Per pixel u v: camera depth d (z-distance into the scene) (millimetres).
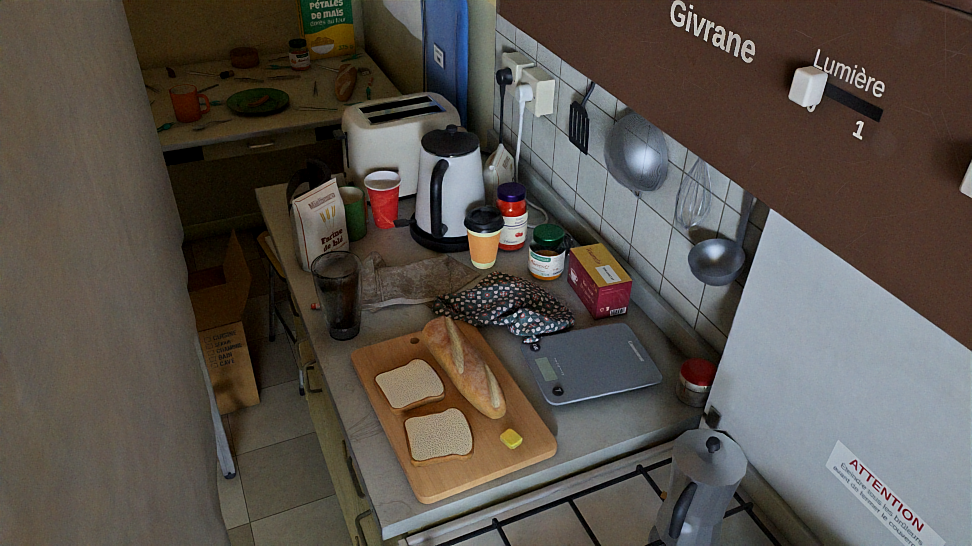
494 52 1837
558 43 574
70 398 335
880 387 869
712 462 924
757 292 1030
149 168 1219
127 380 528
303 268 1497
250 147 2338
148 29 2627
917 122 310
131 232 699
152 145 1396
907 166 319
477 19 1888
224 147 2333
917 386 823
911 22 303
